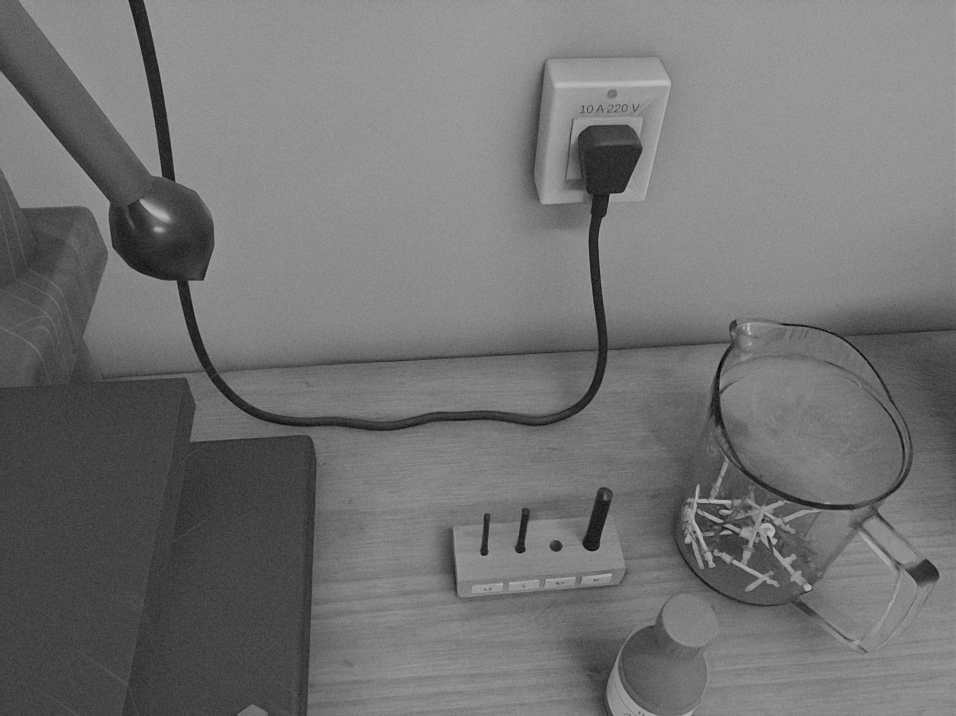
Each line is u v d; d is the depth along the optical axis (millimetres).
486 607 522
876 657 507
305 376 653
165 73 470
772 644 511
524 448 610
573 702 483
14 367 306
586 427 626
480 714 477
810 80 517
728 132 540
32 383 307
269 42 463
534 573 514
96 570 233
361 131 511
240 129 502
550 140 493
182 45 459
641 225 593
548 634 511
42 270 343
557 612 522
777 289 659
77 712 206
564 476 594
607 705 466
